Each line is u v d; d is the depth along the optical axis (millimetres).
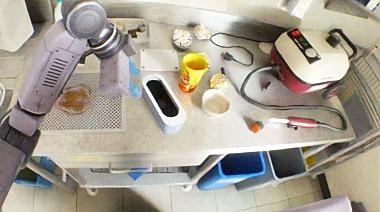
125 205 1277
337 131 843
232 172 1362
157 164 735
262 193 1558
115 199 1279
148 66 749
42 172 769
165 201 1360
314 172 1577
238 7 917
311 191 1669
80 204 1194
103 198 1260
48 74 302
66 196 1191
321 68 713
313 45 732
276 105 806
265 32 1041
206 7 901
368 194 1209
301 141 763
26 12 614
